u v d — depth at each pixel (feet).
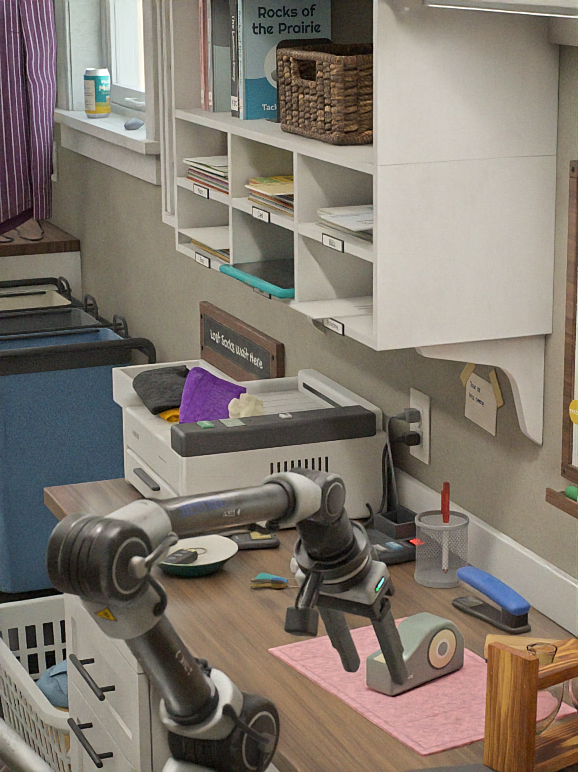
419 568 9.056
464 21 7.886
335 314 8.586
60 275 16.140
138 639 4.725
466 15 7.883
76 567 4.503
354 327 8.351
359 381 10.573
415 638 7.772
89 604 4.590
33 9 15.035
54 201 16.845
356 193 8.906
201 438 9.586
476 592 8.640
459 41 7.899
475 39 7.925
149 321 14.389
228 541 9.439
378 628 5.659
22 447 13.510
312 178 8.804
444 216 8.061
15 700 12.632
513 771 6.945
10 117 15.135
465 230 8.115
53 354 13.434
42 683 12.869
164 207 13.075
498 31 7.956
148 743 9.628
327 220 8.690
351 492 9.969
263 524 9.826
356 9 10.094
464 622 8.565
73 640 10.812
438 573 8.992
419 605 8.785
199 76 10.435
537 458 8.658
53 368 13.459
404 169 7.939
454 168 8.027
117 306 15.208
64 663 12.961
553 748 7.110
